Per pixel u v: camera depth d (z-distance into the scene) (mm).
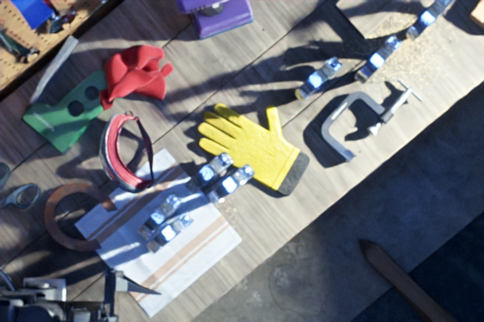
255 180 1643
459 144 2533
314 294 2523
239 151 1640
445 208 2525
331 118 1631
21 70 1543
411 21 1650
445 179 2529
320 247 2529
